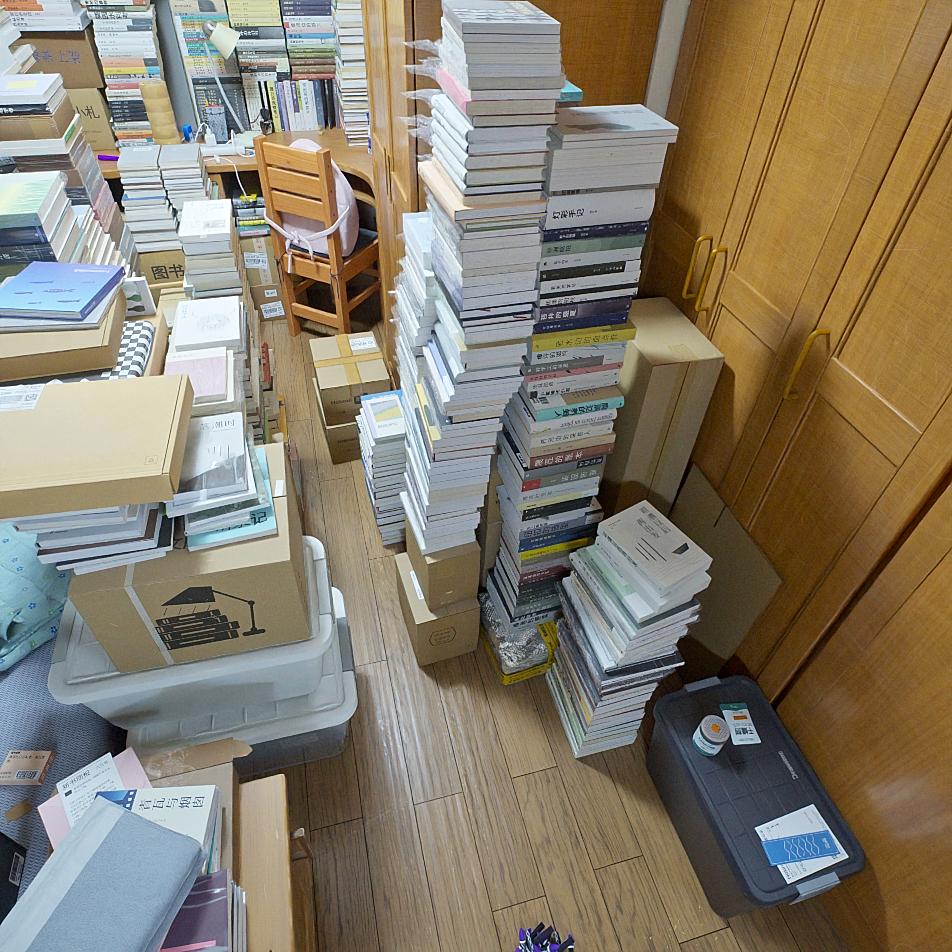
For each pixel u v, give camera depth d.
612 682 1.477
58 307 1.277
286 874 1.051
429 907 1.445
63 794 1.079
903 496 1.098
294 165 2.534
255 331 1.951
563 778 1.659
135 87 2.624
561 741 1.729
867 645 1.223
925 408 1.041
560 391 1.408
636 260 1.237
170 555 1.143
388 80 1.686
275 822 1.107
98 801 0.954
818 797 1.366
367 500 2.355
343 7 2.563
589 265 1.215
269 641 1.307
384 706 1.785
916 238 1.010
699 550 1.408
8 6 2.369
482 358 1.269
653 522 1.464
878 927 1.314
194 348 1.502
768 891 1.236
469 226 1.100
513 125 1.008
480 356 1.265
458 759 1.686
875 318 1.107
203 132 2.960
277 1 2.707
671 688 1.851
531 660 1.775
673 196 1.637
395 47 1.535
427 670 1.868
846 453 1.216
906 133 0.991
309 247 2.706
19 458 1.057
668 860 1.529
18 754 1.301
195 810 1.004
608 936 1.416
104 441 1.095
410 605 1.761
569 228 1.162
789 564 1.424
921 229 1.000
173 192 2.502
